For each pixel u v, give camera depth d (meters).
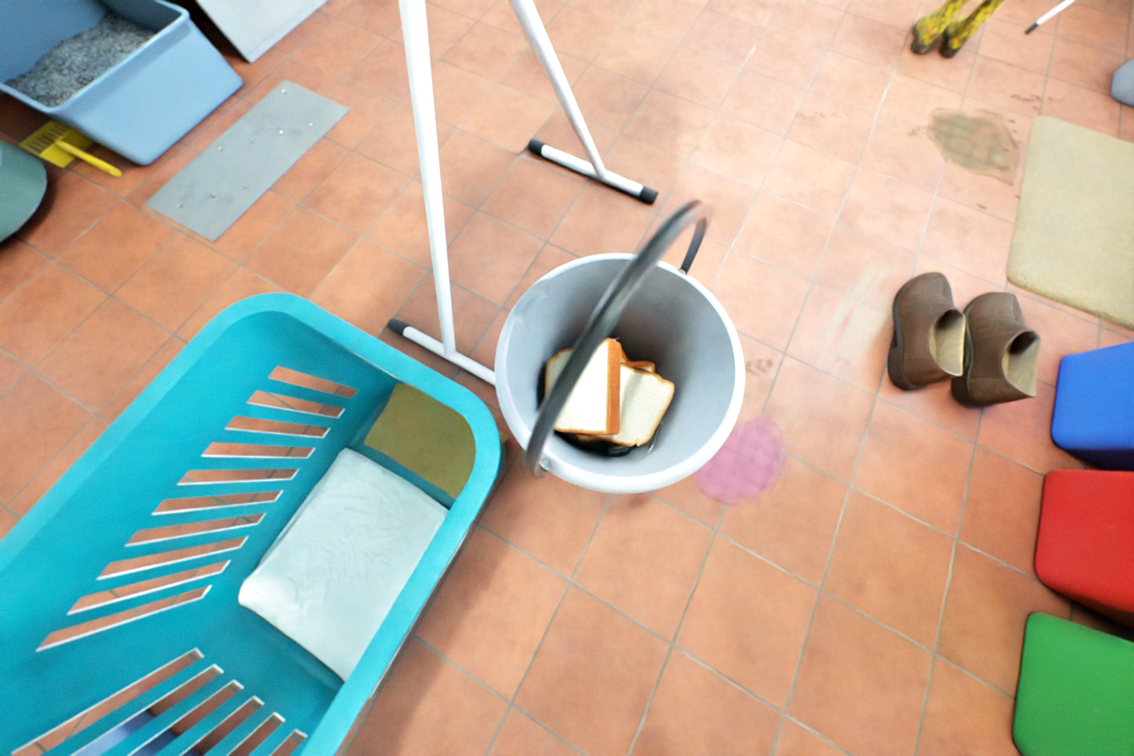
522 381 0.355
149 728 0.335
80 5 0.762
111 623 0.474
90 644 0.341
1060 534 0.486
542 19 0.858
